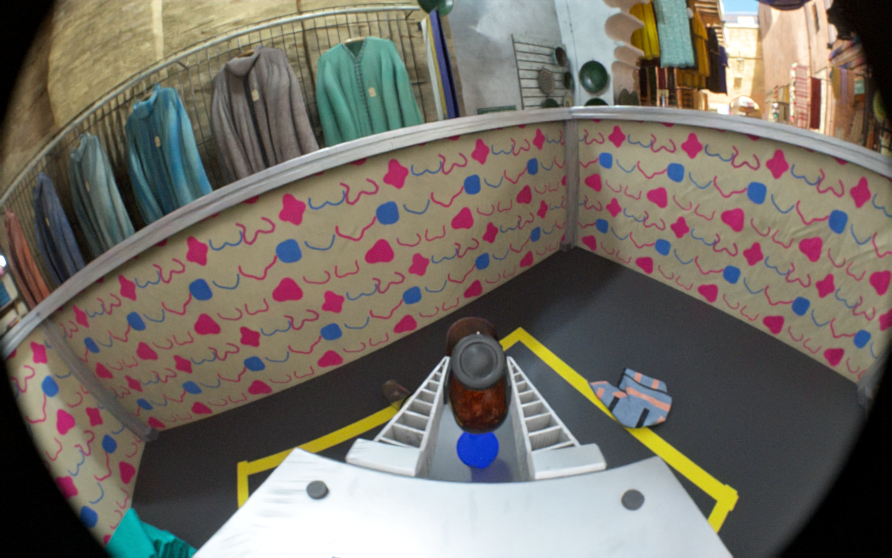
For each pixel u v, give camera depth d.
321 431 0.460
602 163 0.756
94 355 0.218
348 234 0.556
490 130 0.657
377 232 0.591
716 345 0.400
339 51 1.056
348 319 0.621
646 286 0.681
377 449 0.065
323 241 0.531
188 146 0.740
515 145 0.716
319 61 1.057
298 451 0.053
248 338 0.490
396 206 0.595
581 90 2.285
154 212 0.748
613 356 0.510
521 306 0.757
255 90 0.879
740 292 0.413
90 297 0.215
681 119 0.437
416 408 0.101
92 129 0.447
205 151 1.011
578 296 0.734
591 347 0.555
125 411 0.270
